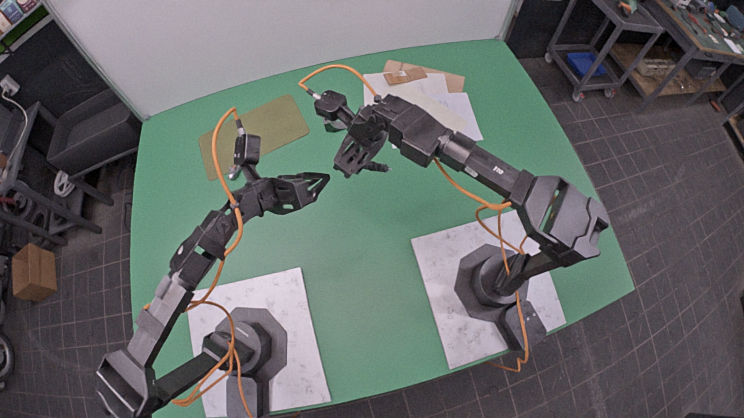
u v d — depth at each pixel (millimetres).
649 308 1380
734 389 1058
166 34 763
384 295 787
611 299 757
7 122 927
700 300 1357
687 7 1269
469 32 1105
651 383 1208
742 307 1282
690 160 1766
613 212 1611
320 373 703
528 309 700
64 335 1333
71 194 1493
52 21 791
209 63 933
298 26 917
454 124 978
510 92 1039
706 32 1194
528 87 1051
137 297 777
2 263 1250
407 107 440
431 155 416
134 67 813
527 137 964
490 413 1244
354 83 1053
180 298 365
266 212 876
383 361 725
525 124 985
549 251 397
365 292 790
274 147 956
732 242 1488
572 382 1270
